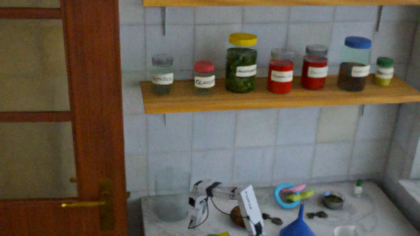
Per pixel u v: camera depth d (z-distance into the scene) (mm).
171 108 1426
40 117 1388
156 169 1748
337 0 1358
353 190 1866
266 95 1524
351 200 1807
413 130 1746
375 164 1920
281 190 1848
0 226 1523
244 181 1840
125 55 1552
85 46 1311
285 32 1618
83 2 1262
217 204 1754
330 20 1630
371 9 1640
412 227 1677
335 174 1905
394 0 1390
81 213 1533
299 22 1613
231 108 1462
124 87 1596
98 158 1457
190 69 1612
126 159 1709
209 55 1604
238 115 1717
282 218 1695
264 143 1785
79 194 1506
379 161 1917
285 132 1782
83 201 1453
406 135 1790
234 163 1798
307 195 1726
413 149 1752
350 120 1812
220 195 1440
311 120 1780
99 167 1470
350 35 1666
